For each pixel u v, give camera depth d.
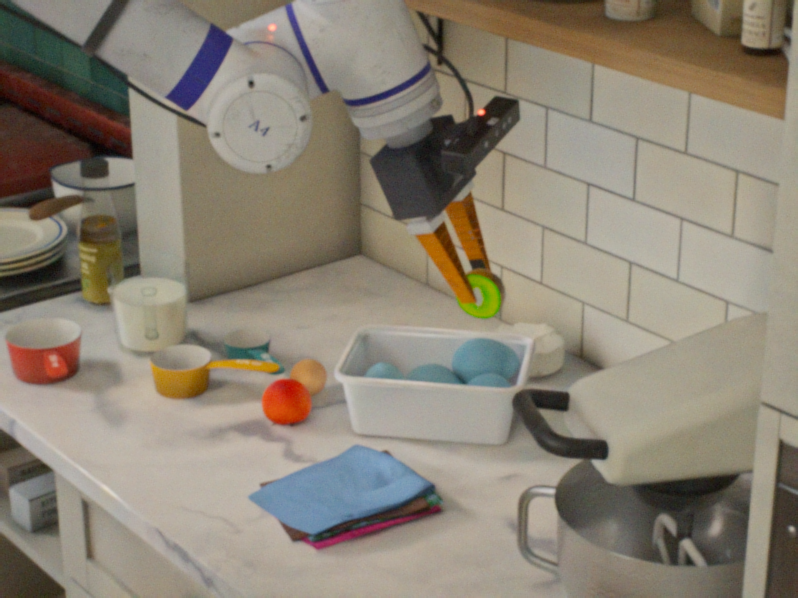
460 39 2.229
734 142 1.905
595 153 2.084
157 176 2.338
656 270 2.050
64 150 2.752
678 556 1.495
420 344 2.094
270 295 2.392
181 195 2.302
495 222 2.264
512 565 1.755
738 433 1.408
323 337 2.264
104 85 3.016
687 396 1.412
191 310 2.346
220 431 2.023
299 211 2.433
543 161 2.161
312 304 2.364
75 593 2.124
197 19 1.678
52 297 2.388
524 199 2.207
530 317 2.256
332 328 2.290
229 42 1.686
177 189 2.304
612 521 1.601
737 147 1.903
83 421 2.047
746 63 1.640
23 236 2.505
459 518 1.840
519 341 2.074
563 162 2.132
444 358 2.094
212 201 2.336
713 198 1.950
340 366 1.995
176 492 1.892
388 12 1.795
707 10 1.759
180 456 1.967
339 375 1.974
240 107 1.657
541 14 1.815
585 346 2.184
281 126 1.668
